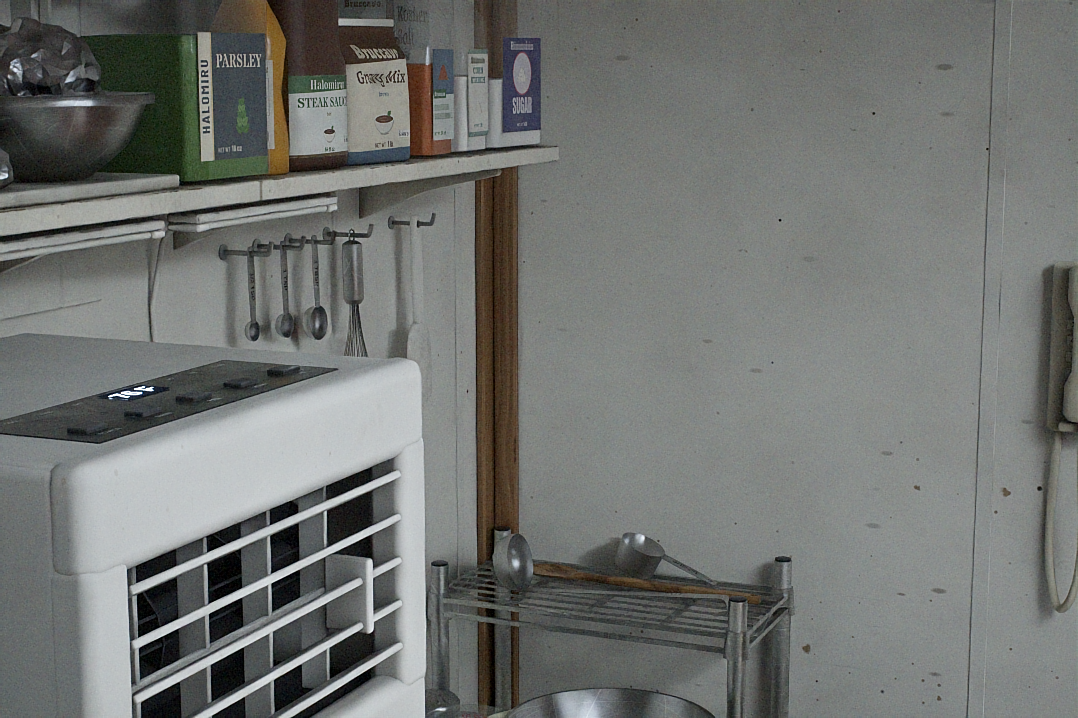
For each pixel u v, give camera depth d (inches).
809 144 98.94
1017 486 97.28
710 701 106.14
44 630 37.71
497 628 109.04
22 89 57.84
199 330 80.82
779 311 101.00
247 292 84.16
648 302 103.96
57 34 59.13
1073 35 92.75
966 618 99.44
